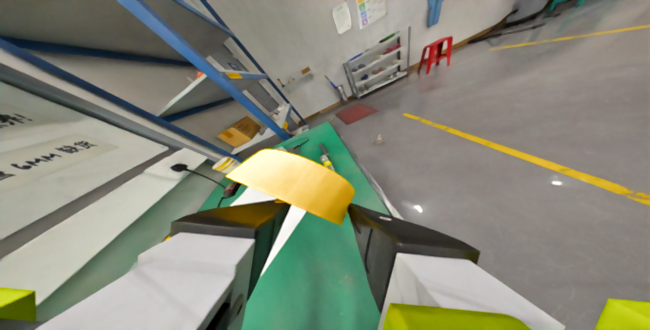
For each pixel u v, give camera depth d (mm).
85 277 282
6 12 309
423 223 708
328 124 548
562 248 473
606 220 475
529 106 926
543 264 467
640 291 372
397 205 835
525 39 1570
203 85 493
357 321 127
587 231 476
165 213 436
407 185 902
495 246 544
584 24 1297
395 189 920
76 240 264
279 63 2254
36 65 376
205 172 622
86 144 358
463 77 1567
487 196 671
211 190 601
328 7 1794
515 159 734
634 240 427
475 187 722
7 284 204
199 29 691
